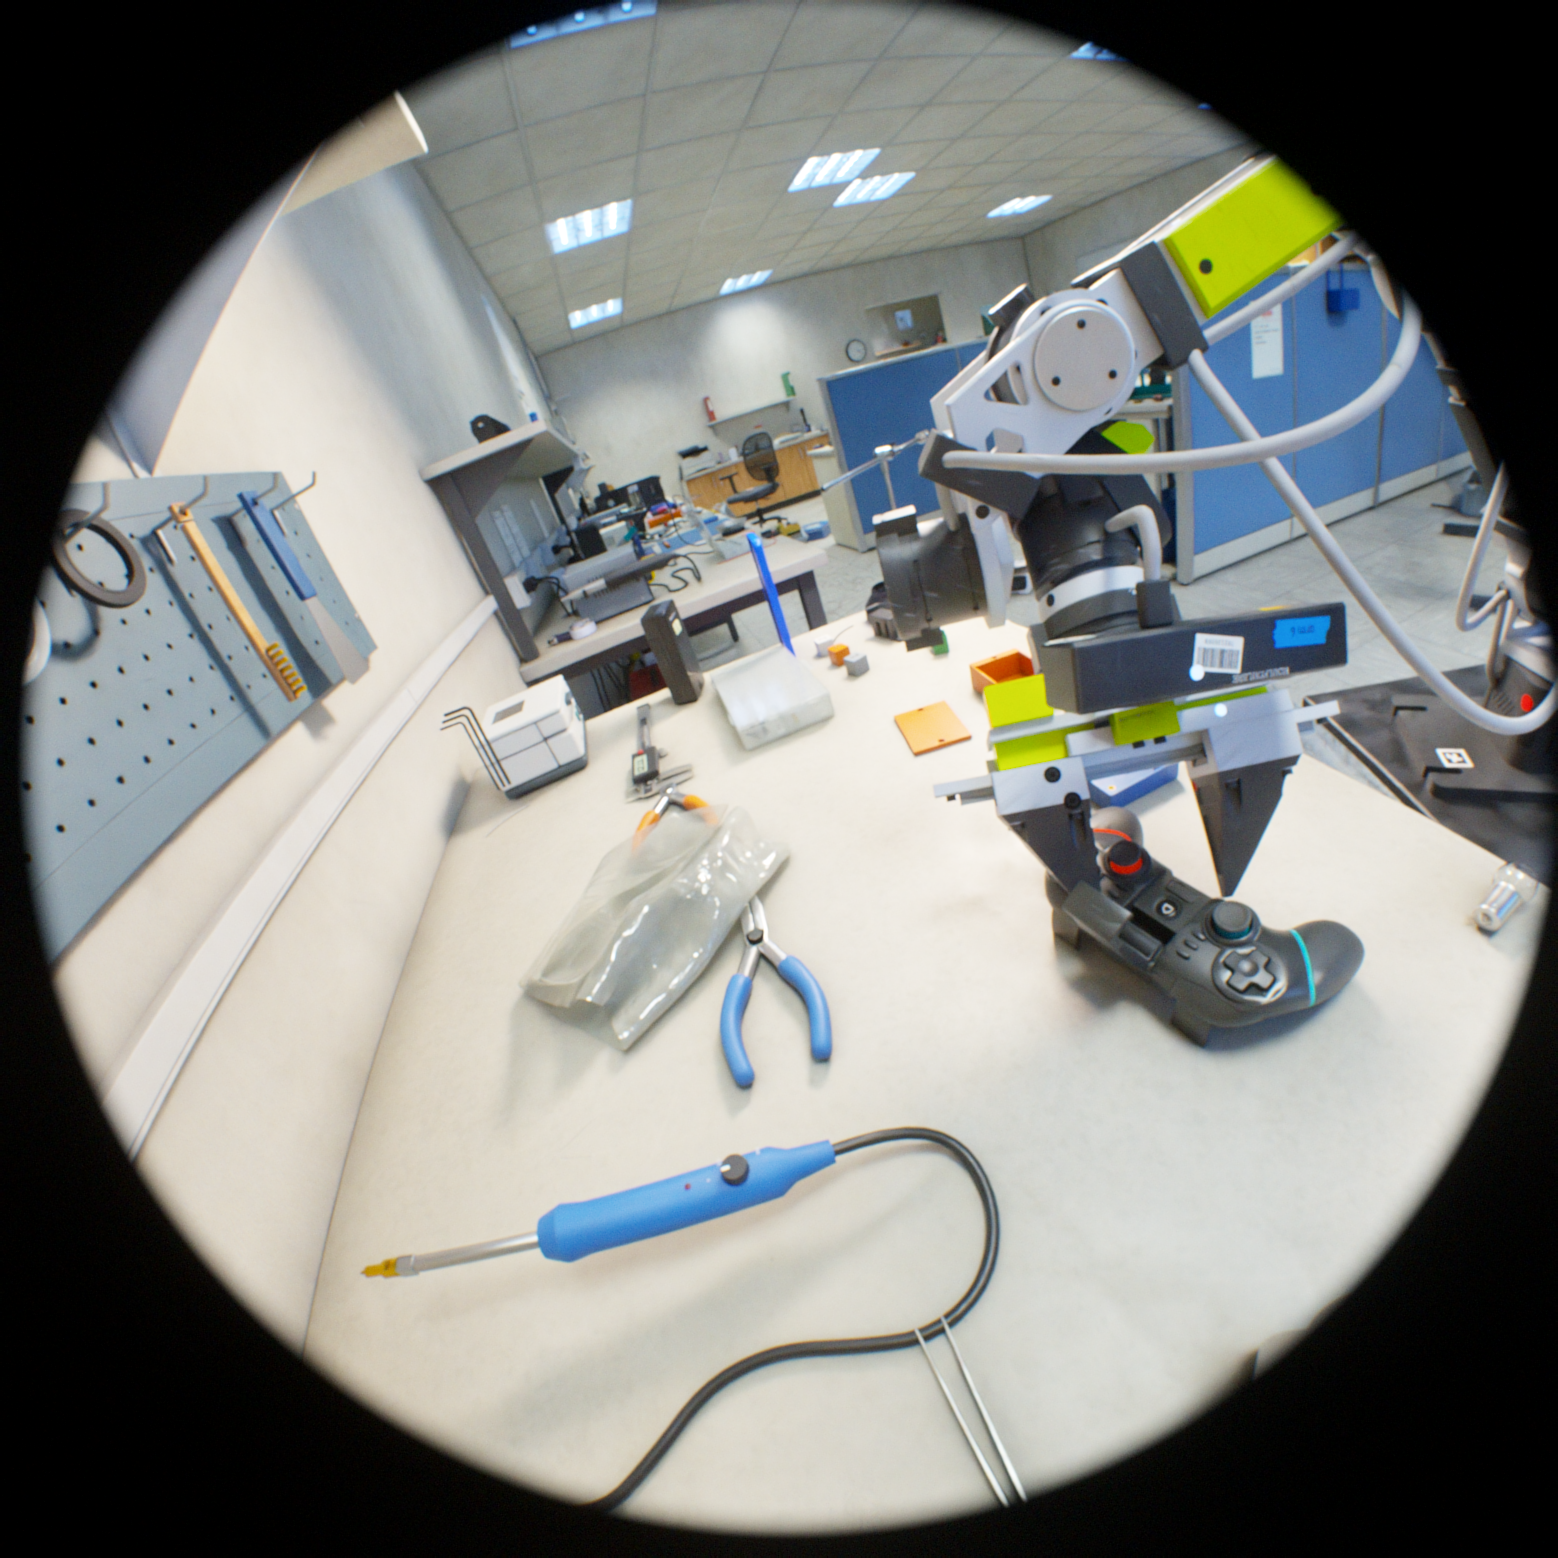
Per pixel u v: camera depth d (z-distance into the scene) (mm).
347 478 663
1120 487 256
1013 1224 203
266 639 402
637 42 1635
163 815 261
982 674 530
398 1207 269
